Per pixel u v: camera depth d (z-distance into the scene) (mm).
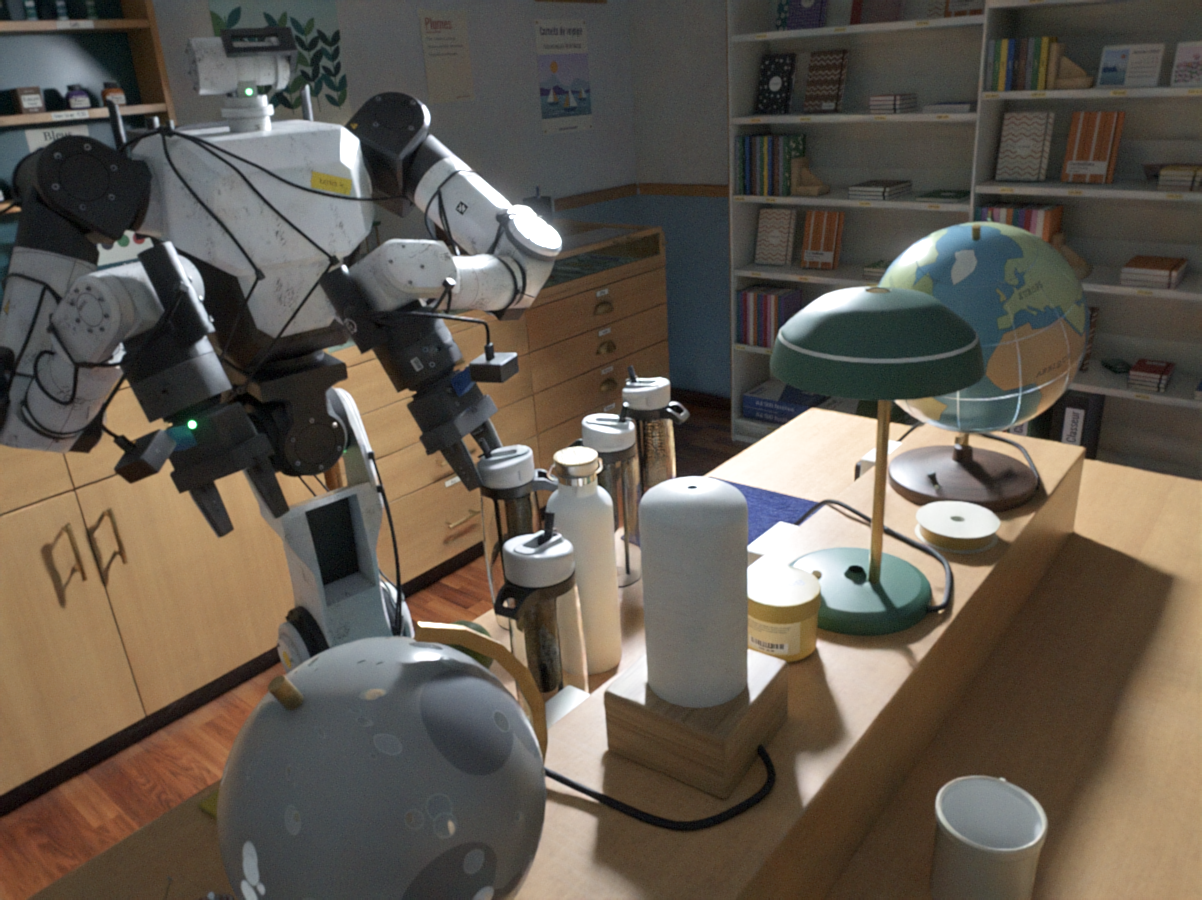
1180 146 2681
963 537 977
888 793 815
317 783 403
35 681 1925
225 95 2530
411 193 1283
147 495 2043
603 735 748
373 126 1249
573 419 3119
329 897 395
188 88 2451
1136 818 788
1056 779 840
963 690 955
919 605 868
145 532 2056
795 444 1637
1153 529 1266
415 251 1021
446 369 1044
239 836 413
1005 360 960
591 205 3829
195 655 2214
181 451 919
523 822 441
